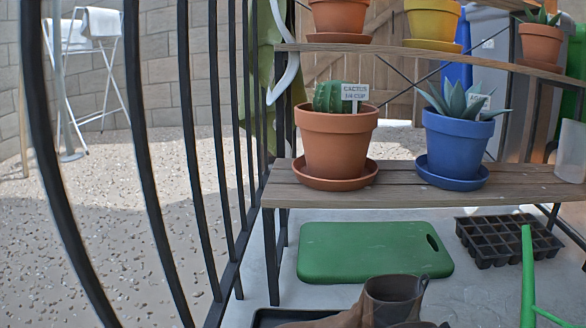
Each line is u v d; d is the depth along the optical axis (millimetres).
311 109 608
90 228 855
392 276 453
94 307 175
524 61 667
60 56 1347
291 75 642
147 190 266
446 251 717
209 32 425
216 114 474
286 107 899
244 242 648
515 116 1172
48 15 1885
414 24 661
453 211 968
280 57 635
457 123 480
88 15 1458
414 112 2121
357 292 641
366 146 537
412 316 407
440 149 531
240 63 2077
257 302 615
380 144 1718
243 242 648
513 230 774
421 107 2082
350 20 638
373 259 710
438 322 530
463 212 958
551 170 617
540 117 994
